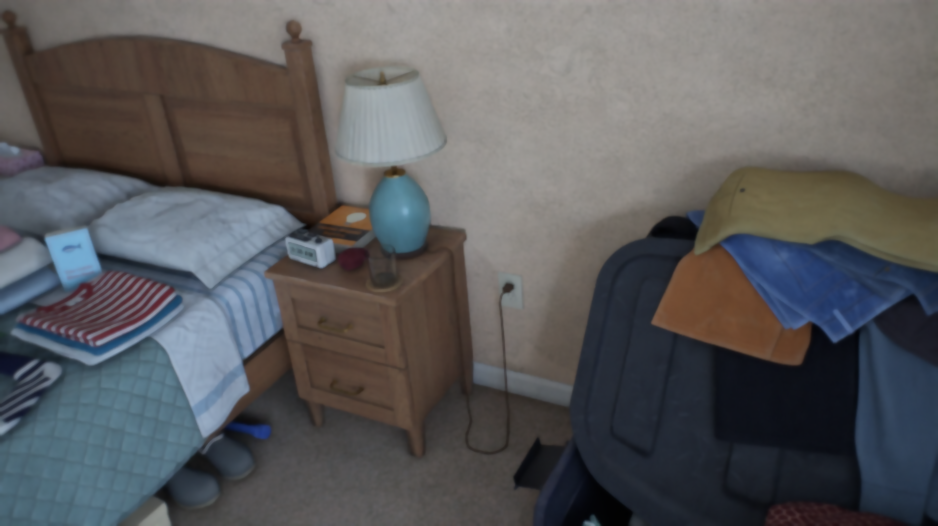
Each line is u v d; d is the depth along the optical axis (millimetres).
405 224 2137
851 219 1477
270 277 2202
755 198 1604
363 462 2348
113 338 1895
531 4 1946
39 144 3183
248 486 2293
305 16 2278
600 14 1878
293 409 2598
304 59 2264
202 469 2372
